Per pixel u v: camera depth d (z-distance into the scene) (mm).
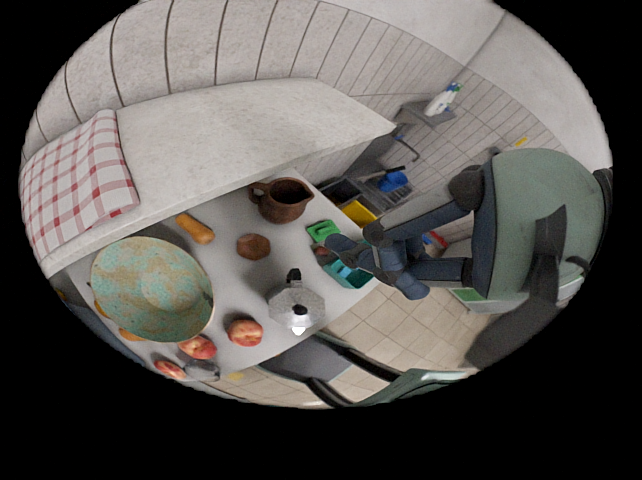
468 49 641
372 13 264
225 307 393
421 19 325
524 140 795
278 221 525
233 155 196
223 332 341
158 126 193
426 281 88
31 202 66
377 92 638
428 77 742
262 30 220
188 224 469
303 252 557
